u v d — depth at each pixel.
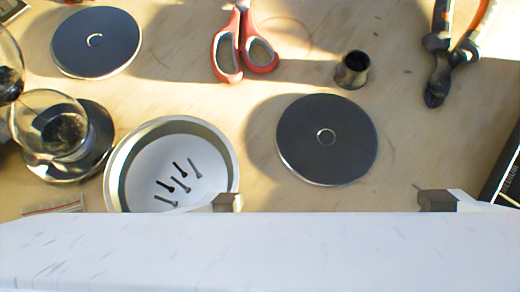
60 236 0.085
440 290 0.052
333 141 0.333
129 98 0.356
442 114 0.348
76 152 0.308
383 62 0.372
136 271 0.065
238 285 0.058
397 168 0.326
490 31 0.388
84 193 0.318
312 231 0.076
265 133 0.340
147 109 0.351
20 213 0.311
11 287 0.067
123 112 0.350
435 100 0.348
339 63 0.368
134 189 0.306
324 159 0.325
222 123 0.345
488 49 0.378
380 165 0.327
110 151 0.318
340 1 0.406
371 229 0.075
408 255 0.063
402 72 0.367
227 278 0.060
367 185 0.320
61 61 0.369
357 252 0.065
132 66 0.372
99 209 0.312
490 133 0.339
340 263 0.062
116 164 0.299
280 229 0.079
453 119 0.345
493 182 0.301
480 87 0.360
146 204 0.301
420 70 0.368
